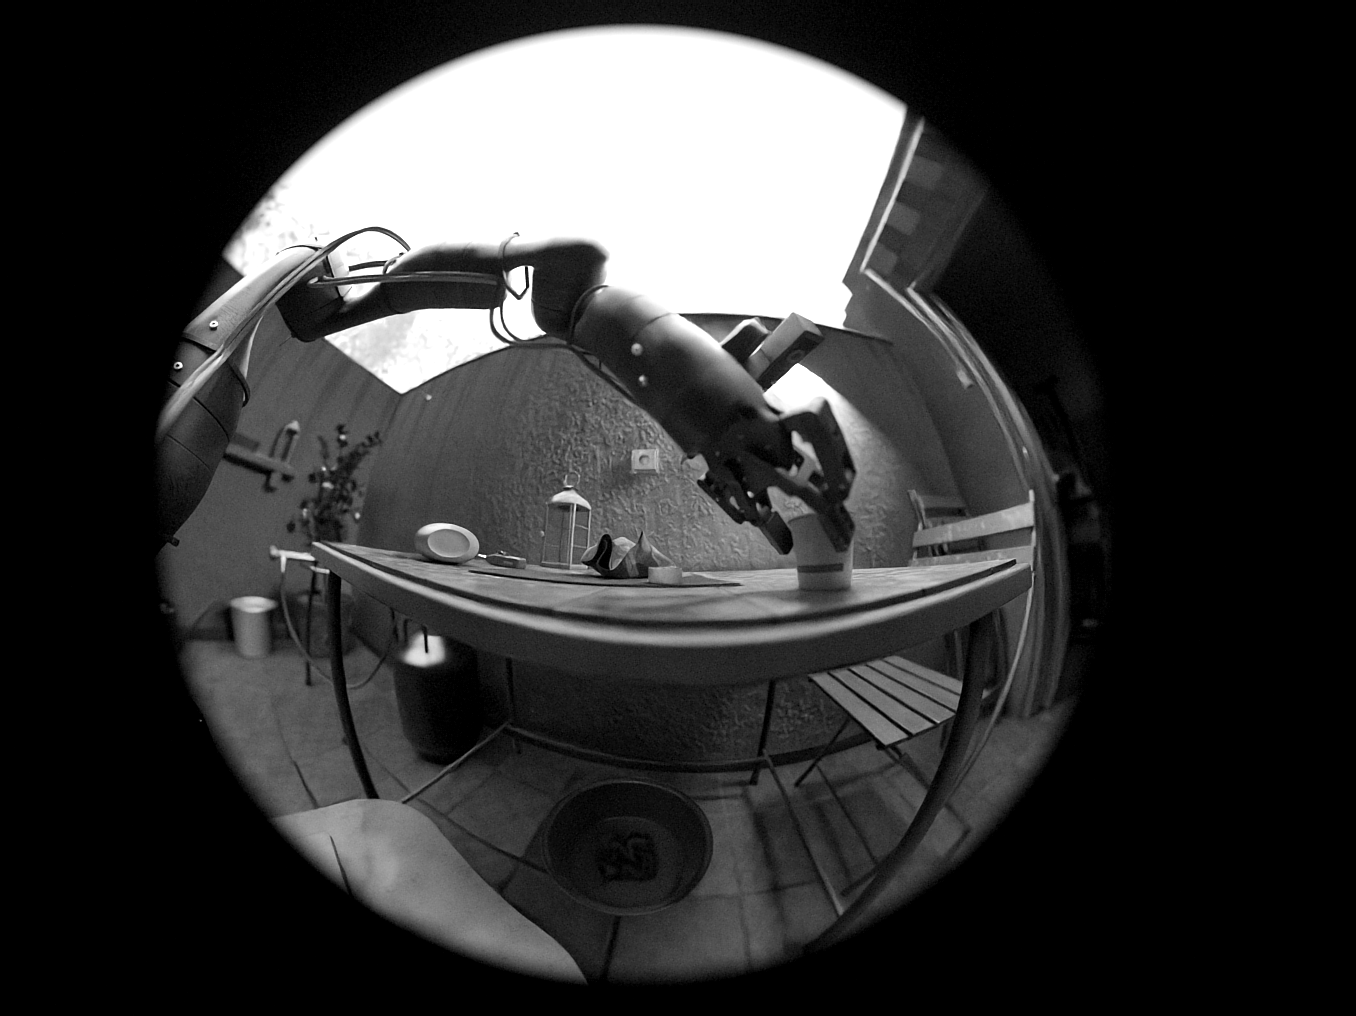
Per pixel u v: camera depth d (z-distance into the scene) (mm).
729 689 550
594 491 771
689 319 936
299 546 575
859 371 736
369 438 912
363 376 918
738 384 121
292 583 495
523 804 301
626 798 339
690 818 254
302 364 452
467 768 365
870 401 693
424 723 350
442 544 252
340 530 876
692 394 127
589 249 116
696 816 249
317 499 713
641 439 794
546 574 296
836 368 756
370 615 821
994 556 158
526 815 266
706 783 421
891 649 63
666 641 85
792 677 71
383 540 921
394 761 255
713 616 95
